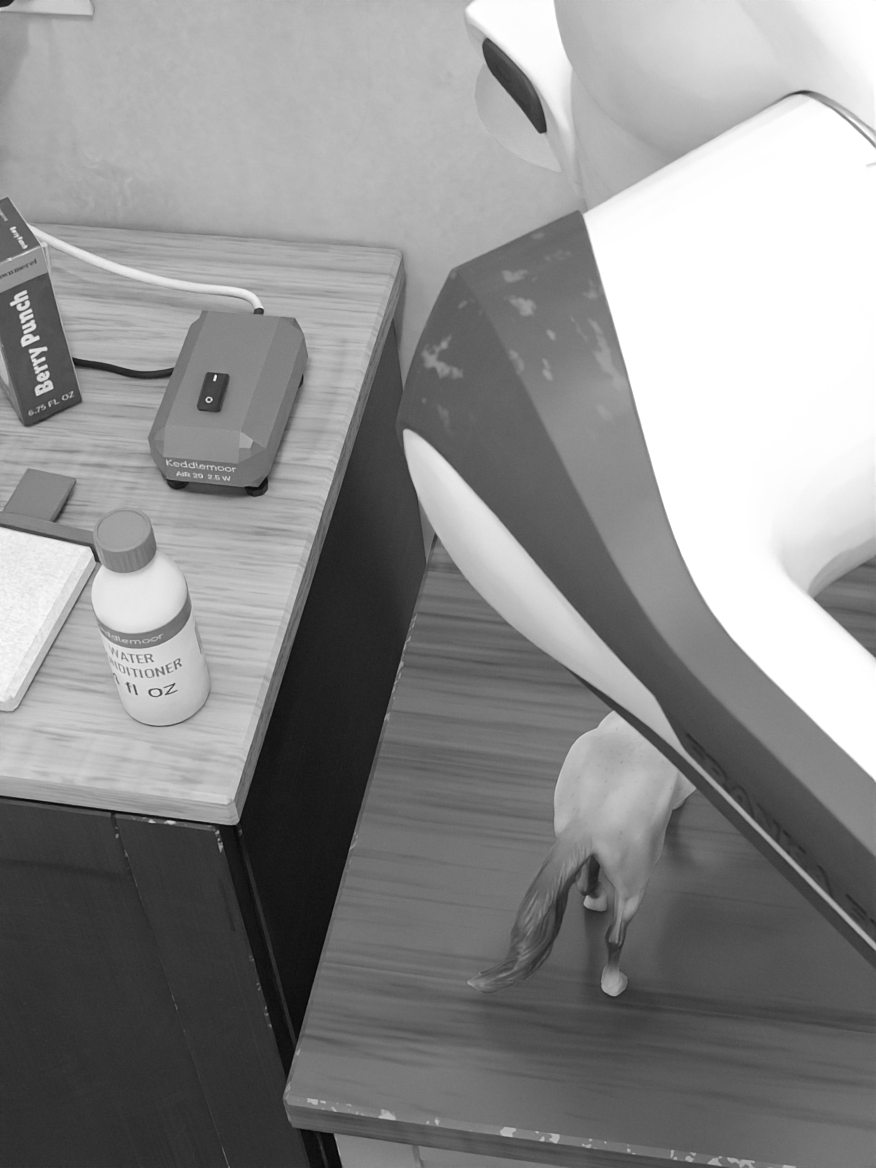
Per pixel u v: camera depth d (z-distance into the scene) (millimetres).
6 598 1309
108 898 1347
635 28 545
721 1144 1108
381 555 1555
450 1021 1159
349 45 1376
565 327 508
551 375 504
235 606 1315
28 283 1337
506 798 1236
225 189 1478
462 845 1221
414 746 1261
